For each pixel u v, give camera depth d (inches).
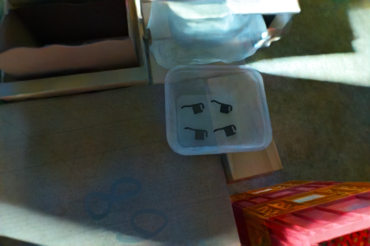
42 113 15.56
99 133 15.61
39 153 14.76
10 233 13.26
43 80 15.88
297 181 37.40
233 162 16.15
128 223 14.14
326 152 41.34
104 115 16.03
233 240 14.57
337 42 49.61
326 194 24.14
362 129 43.70
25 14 17.82
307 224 16.38
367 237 19.54
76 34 21.25
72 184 14.44
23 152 14.67
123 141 15.64
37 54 14.06
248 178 17.99
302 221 17.29
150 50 19.90
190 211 14.79
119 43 14.71
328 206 19.81
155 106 16.69
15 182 14.09
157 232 14.17
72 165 14.78
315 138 41.93
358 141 42.81
